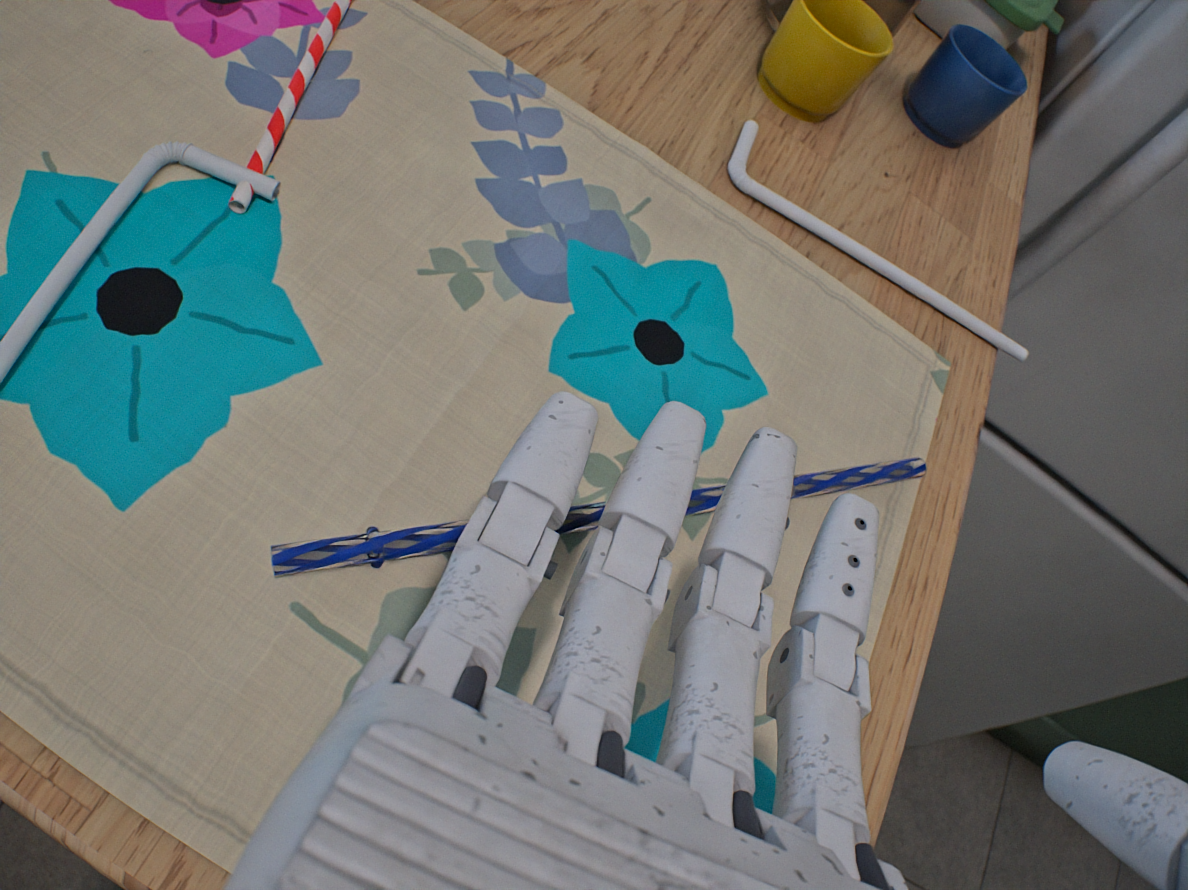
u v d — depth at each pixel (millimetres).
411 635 111
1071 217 488
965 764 1342
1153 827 92
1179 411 608
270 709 197
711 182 344
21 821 849
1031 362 646
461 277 276
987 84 387
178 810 179
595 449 264
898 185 396
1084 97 483
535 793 72
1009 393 679
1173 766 1115
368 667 95
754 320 315
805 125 389
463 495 242
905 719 262
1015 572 839
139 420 217
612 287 297
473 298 274
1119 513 714
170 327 231
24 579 188
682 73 373
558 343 278
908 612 281
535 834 67
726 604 142
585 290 292
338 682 206
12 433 202
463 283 275
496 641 113
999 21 462
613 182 321
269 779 190
